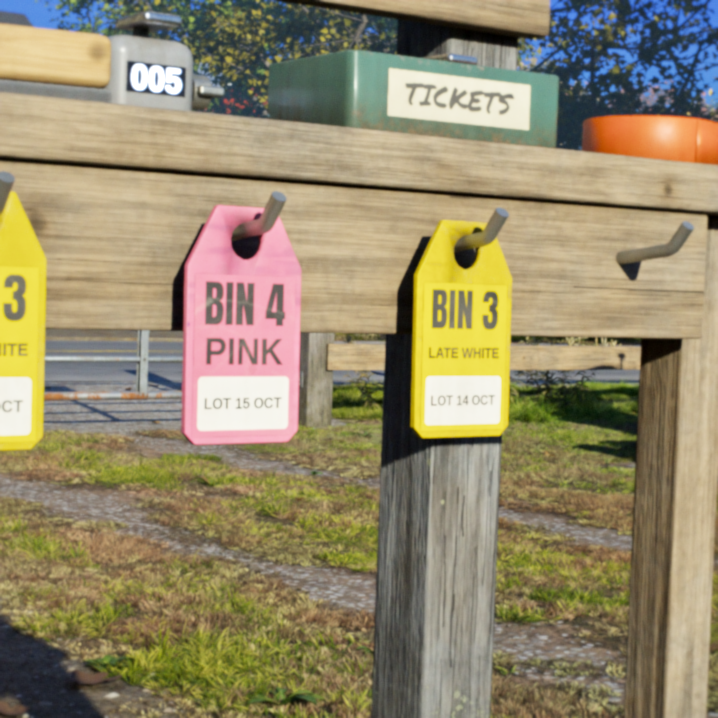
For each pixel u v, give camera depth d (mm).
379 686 1320
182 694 3042
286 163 857
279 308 836
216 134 832
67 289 799
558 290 979
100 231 807
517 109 969
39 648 3400
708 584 1099
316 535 4980
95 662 3249
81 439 7543
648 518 1097
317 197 878
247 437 828
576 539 5137
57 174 792
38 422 764
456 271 901
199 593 4018
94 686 3106
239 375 824
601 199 985
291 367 842
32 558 4373
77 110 788
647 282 1020
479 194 937
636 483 1106
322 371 8756
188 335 807
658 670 1089
